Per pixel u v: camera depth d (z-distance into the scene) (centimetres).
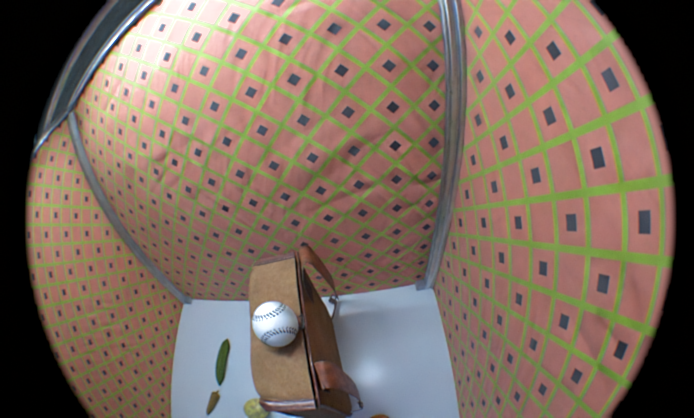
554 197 17.2
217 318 75.2
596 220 10.6
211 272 67.1
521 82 17.3
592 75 6.0
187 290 76.6
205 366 59.8
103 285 35.2
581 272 12.7
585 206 12.1
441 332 63.5
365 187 48.7
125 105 25.5
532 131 18.7
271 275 42.6
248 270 66.5
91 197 33.5
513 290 27.0
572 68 8.2
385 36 27.9
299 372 28.9
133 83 23.0
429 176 47.6
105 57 12.6
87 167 29.2
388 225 56.8
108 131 27.3
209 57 26.2
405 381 54.3
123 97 23.9
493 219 32.7
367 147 42.4
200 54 25.2
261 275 42.9
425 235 60.4
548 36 8.8
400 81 33.7
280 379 28.1
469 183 40.0
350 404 48.3
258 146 40.2
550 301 17.8
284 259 44.9
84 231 29.4
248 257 62.1
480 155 33.5
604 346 6.3
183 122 33.6
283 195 48.6
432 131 40.4
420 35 27.4
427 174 47.2
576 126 11.1
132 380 31.0
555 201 17.1
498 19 14.8
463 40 25.0
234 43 25.7
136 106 27.1
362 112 37.6
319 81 33.1
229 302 80.4
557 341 14.7
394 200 51.6
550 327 16.8
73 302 17.5
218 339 68.6
